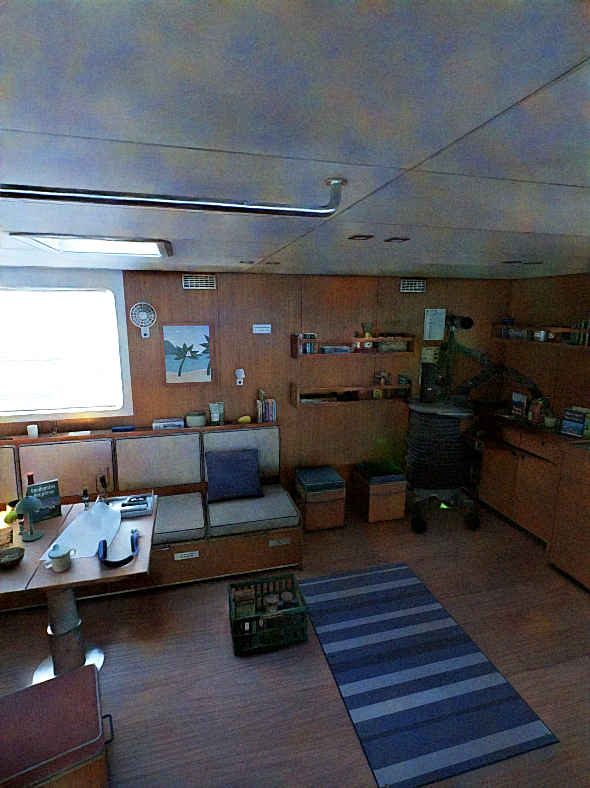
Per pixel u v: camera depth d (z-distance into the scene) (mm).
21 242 1770
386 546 3180
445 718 1838
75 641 2036
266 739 1752
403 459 3920
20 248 1948
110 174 868
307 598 2597
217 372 3308
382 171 844
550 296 3438
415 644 2243
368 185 939
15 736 1342
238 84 518
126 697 1939
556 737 1759
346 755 1690
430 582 2762
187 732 1780
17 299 2896
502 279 3817
